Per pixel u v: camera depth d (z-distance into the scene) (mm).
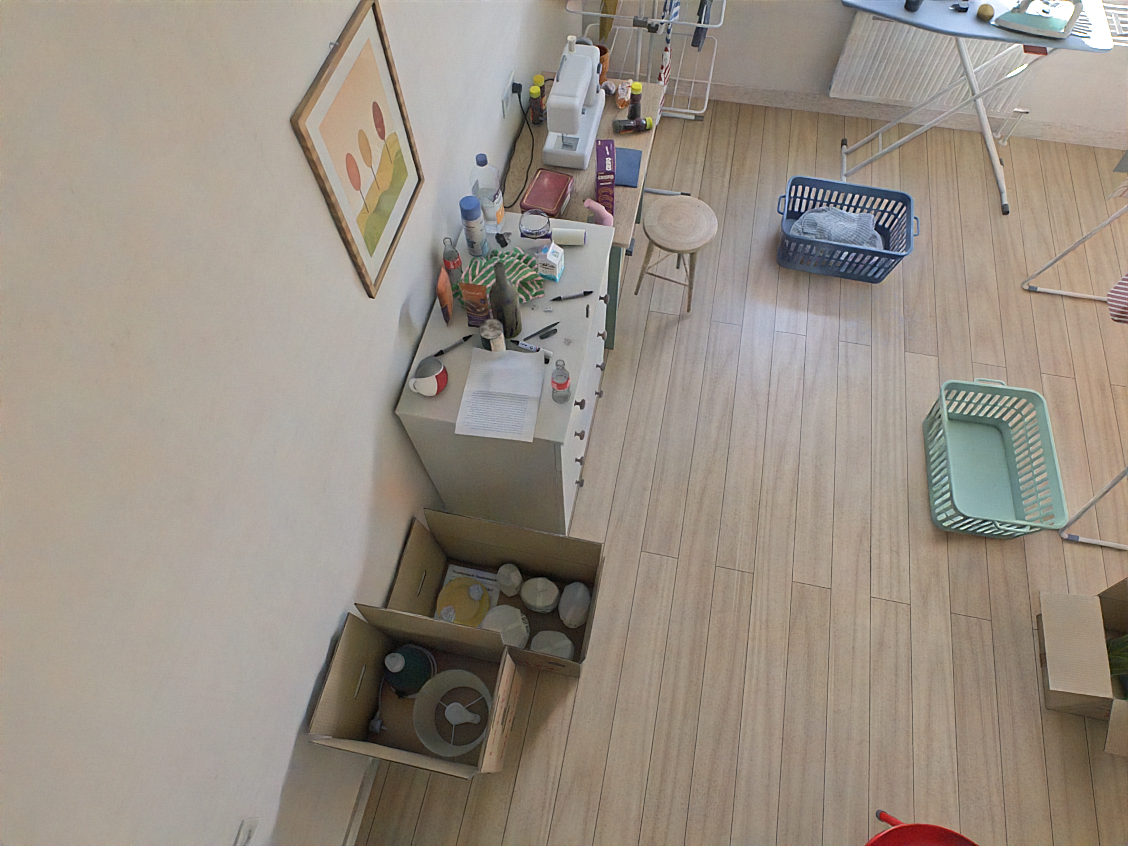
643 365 3019
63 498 836
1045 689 2342
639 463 2798
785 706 2354
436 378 1812
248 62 1032
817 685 2383
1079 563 2556
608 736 2325
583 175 2543
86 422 850
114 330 869
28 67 694
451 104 1916
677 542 2638
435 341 1963
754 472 2766
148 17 832
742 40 3509
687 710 2357
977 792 2216
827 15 3309
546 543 2208
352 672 1819
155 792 1123
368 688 1969
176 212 940
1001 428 2811
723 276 3239
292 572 1469
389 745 2026
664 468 2785
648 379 2984
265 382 1235
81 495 863
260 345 1199
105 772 995
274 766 1547
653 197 3490
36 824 881
